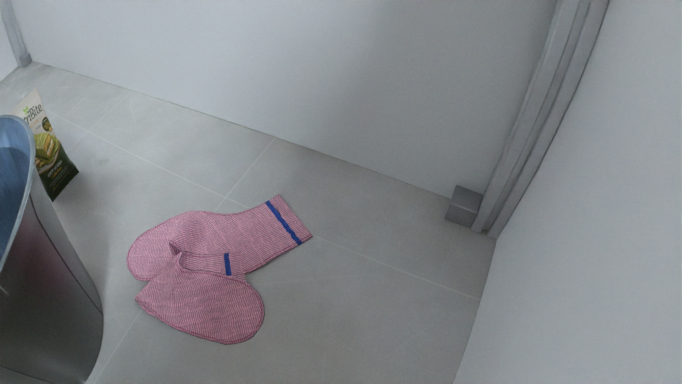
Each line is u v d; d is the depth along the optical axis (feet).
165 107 2.138
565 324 0.558
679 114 0.349
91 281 1.287
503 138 1.384
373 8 1.233
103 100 2.208
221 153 1.892
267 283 1.451
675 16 0.356
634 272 0.389
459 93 1.337
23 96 2.331
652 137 0.432
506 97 1.255
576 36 0.878
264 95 1.786
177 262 1.340
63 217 1.579
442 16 1.146
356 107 1.605
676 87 0.362
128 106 2.154
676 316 0.253
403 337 1.326
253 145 1.934
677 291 0.269
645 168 0.440
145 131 1.996
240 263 1.474
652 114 0.442
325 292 1.438
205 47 1.706
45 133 1.437
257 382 1.192
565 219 0.782
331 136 1.797
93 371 1.118
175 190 1.727
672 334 0.247
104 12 1.800
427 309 1.401
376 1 1.208
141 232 1.563
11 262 0.626
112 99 2.211
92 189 1.707
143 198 1.687
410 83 1.403
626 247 0.439
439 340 1.317
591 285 0.518
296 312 1.379
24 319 0.689
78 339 1.004
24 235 0.700
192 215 1.587
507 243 1.351
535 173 1.269
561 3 0.828
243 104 1.896
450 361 1.262
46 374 0.817
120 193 1.700
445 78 1.319
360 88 1.523
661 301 0.296
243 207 1.681
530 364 0.630
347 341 1.313
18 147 0.967
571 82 0.964
